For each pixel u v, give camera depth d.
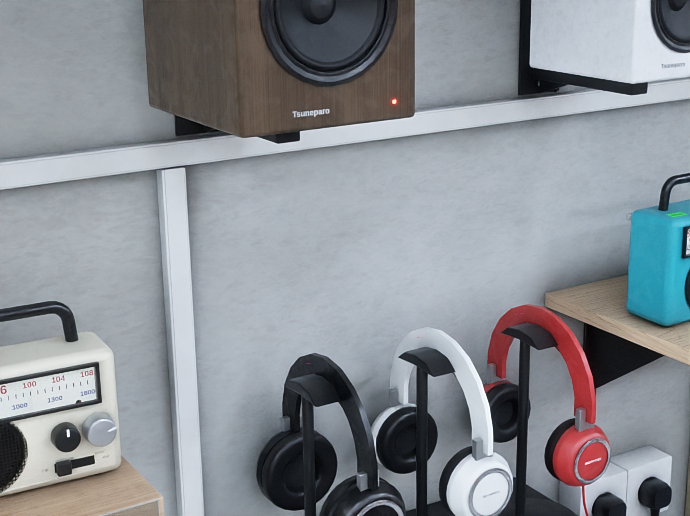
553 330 1.320
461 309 1.421
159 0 1.022
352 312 1.339
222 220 1.225
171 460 1.262
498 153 1.393
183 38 0.991
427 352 1.264
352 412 1.162
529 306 1.350
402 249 1.354
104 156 1.125
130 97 1.142
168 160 1.160
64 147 1.120
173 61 1.017
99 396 0.992
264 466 1.267
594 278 1.524
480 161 1.382
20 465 0.977
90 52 1.111
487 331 1.451
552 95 1.398
